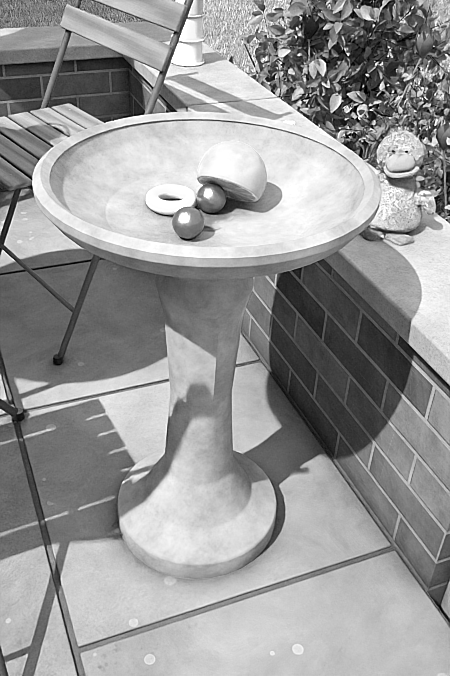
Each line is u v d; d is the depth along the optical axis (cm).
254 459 154.3
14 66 232.0
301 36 239.4
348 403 144.8
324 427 156.9
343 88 248.4
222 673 116.0
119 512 136.0
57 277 209.1
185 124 118.9
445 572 129.0
